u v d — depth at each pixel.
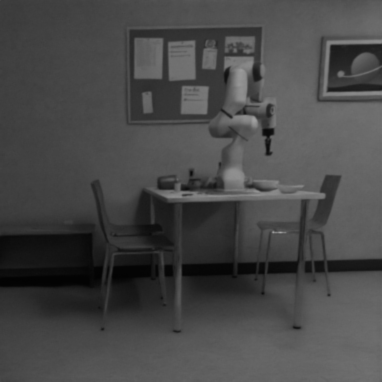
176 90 3.376
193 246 3.641
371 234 3.655
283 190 2.313
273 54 3.352
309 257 3.683
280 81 3.393
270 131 2.822
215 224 3.608
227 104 2.337
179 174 3.519
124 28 3.291
